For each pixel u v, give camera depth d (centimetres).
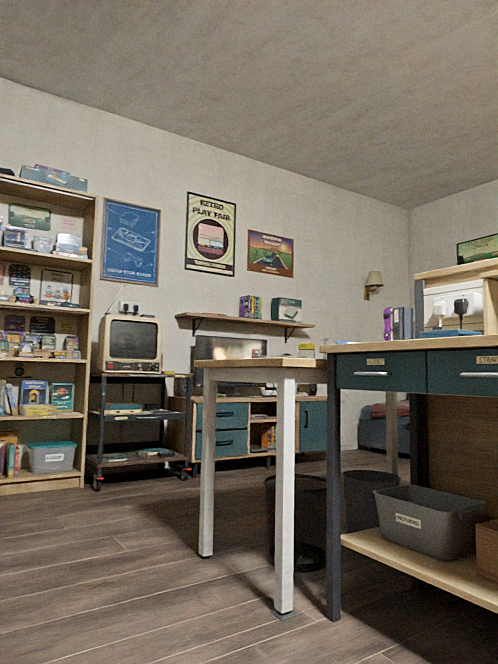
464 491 146.5
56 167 310.7
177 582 152.8
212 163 378.6
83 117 323.1
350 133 355.9
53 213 304.5
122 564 166.3
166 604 138.1
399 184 448.0
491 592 102.4
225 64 279.5
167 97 314.1
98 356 285.9
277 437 139.0
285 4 233.4
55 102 313.4
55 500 246.9
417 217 504.0
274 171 413.8
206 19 244.3
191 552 178.7
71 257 281.3
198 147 372.4
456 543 120.2
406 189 459.5
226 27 249.7
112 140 333.5
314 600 142.4
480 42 257.1
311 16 240.9
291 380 139.3
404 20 242.3
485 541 109.4
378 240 484.0
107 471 313.5
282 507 134.7
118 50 269.2
